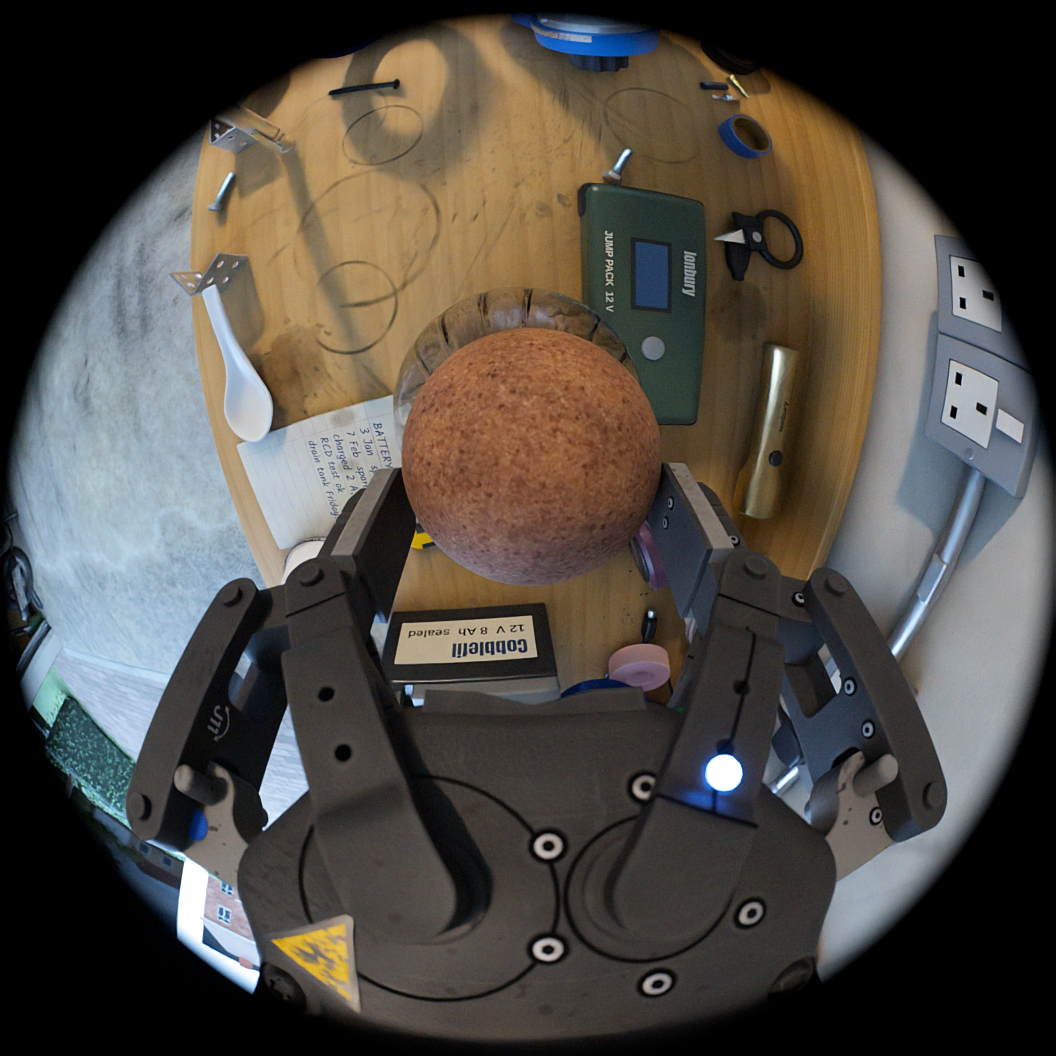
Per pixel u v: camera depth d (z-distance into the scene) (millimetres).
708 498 93
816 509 286
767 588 62
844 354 215
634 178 181
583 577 363
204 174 114
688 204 169
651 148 165
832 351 228
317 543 302
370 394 256
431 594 358
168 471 979
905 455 196
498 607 367
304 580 64
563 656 421
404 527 103
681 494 87
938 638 164
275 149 118
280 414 252
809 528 298
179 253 584
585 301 218
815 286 220
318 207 171
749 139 147
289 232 176
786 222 188
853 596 59
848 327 200
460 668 304
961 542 136
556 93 135
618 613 393
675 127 150
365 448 272
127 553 1118
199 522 1107
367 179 166
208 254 165
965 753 107
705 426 292
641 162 173
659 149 165
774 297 231
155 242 514
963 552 144
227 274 173
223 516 1111
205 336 203
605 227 180
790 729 271
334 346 233
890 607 222
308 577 65
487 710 50
